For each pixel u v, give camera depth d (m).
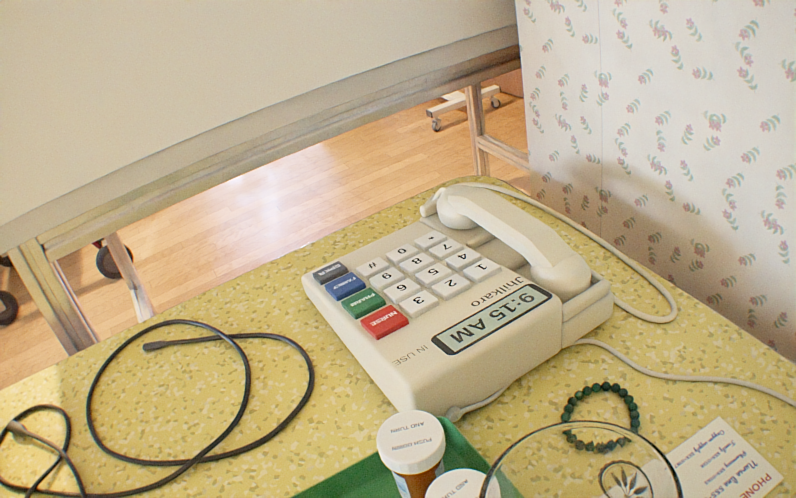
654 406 0.426
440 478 0.337
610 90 0.574
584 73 0.596
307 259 0.665
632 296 0.531
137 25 0.517
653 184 0.576
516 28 0.757
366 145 2.612
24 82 0.479
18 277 2.223
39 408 0.520
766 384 0.415
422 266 0.539
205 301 0.631
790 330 0.474
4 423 0.510
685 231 0.560
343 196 2.276
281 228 2.162
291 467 0.439
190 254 2.124
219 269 2.012
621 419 0.424
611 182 0.634
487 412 0.455
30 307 2.017
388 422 0.374
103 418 0.505
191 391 0.522
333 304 0.526
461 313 0.467
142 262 2.137
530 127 0.725
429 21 0.682
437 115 2.561
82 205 0.570
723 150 0.475
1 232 0.530
